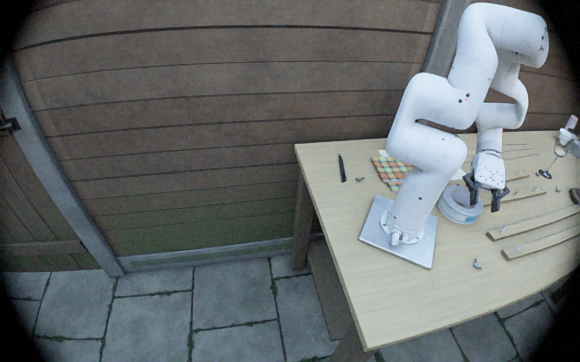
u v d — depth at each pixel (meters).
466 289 0.627
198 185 1.168
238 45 0.828
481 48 0.460
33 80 0.746
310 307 1.403
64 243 1.216
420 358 1.210
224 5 0.746
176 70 0.840
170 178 1.115
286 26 0.818
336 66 0.934
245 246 1.513
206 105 0.938
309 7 0.792
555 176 1.010
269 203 1.329
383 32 0.882
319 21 0.825
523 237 0.756
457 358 1.201
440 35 0.887
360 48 0.906
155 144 0.998
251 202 1.300
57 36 0.689
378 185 0.912
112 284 1.420
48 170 0.933
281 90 0.955
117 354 1.149
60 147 0.919
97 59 0.763
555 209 0.855
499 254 0.708
